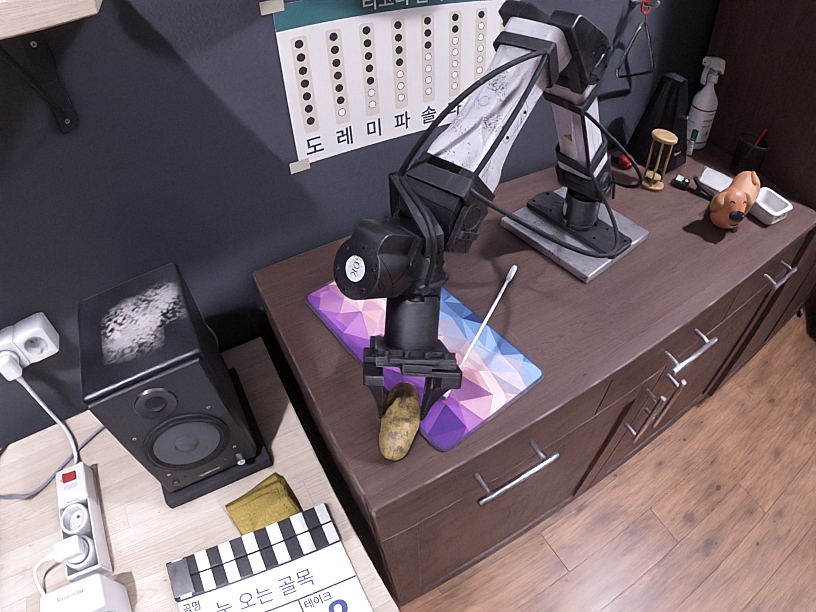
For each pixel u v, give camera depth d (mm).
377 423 585
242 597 533
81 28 436
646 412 965
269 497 632
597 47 461
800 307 1685
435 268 481
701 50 1011
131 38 476
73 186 550
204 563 556
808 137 860
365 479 534
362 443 566
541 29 423
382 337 536
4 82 425
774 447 1377
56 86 456
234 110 612
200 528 602
